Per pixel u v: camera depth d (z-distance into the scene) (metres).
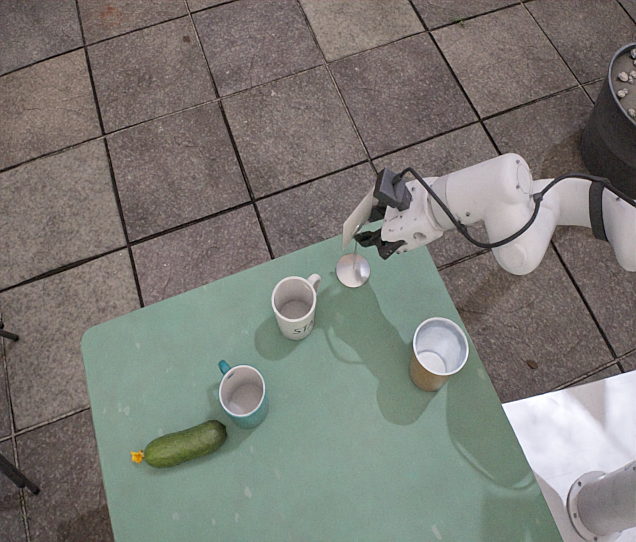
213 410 1.002
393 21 2.417
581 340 1.805
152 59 2.356
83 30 2.442
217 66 2.332
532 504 0.925
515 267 0.798
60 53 2.388
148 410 1.005
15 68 2.361
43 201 2.073
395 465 0.956
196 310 1.083
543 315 1.844
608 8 2.444
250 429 0.987
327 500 0.936
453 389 1.008
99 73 2.331
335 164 2.115
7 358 1.824
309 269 1.114
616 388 1.124
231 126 2.200
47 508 1.627
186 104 2.251
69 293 1.915
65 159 2.150
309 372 1.027
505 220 0.779
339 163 2.116
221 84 2.291
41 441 1.710
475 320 1.842
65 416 1.744
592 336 1.809
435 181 0.860
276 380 1.022
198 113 2.231
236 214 2.032
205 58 2.358
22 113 2.253
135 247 1.984
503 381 1.756
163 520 0.928
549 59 2.311
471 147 2.132
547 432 1.093
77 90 2.295
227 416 0.997
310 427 0.986
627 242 0.699
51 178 2.115
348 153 2.134
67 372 1.799
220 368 0.954
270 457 0.966
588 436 1.087
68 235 2.010
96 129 2.208
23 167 2.140
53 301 1.904
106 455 0.974
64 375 1.795
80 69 2.344
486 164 0.792
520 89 2.245
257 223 2.014
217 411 1.001
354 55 2.343
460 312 1.854
